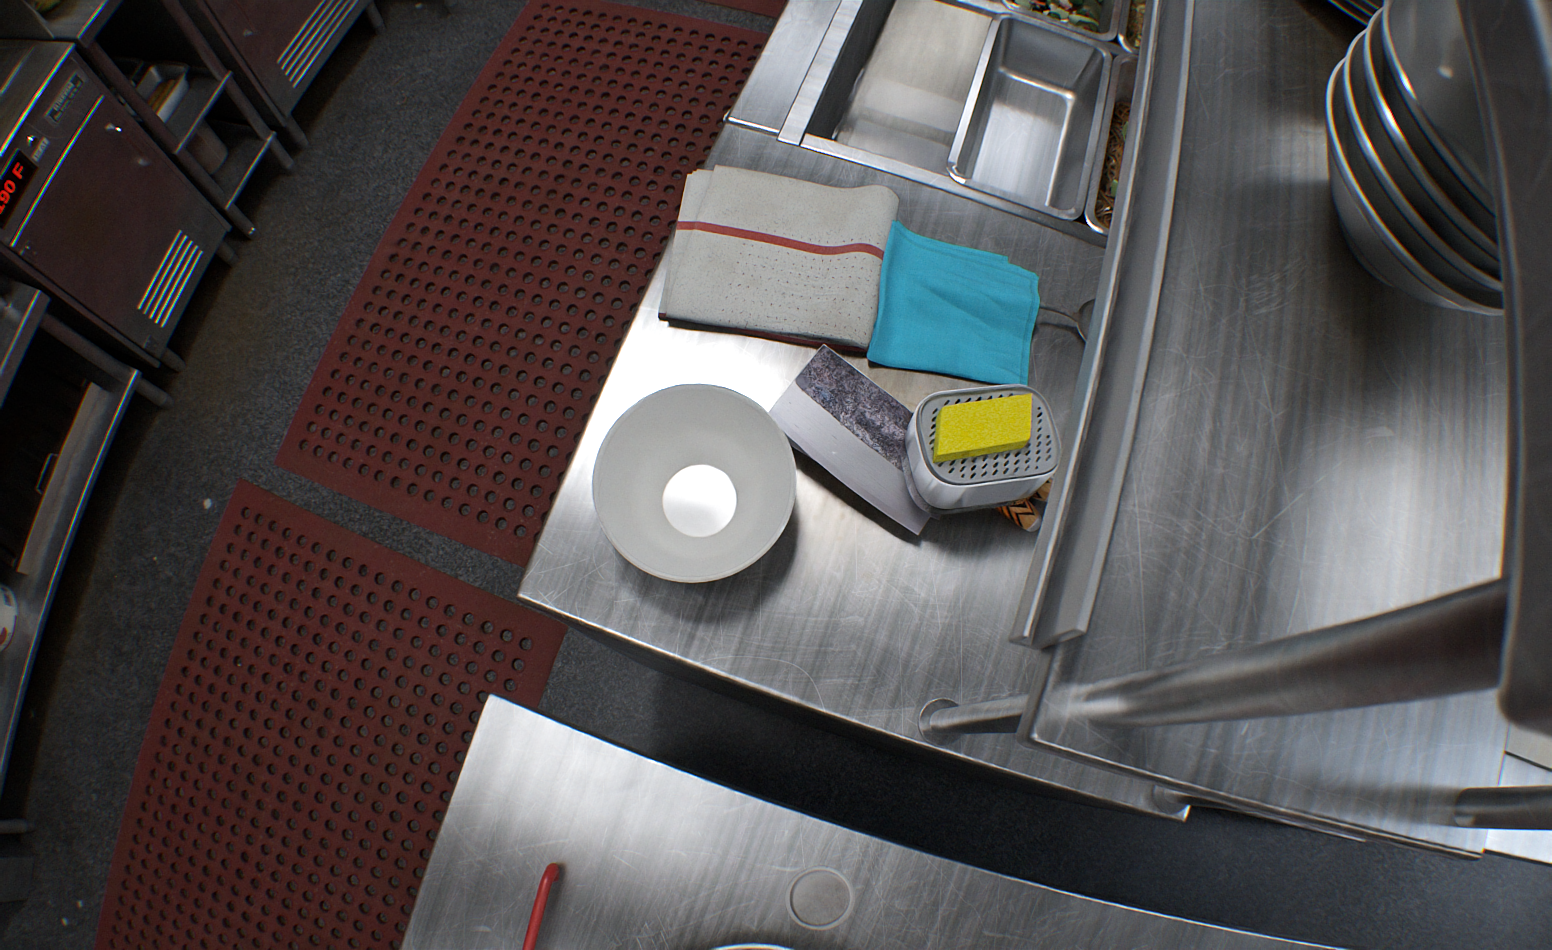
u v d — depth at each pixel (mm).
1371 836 392
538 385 1933
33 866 1595
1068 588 415
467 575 1819
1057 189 1134
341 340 1961
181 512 1858
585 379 1935
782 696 876
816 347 976
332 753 1700
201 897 1597
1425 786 395
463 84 2177
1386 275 440
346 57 2228
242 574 1805
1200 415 456
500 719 908
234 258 2017
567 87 2149
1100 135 1052
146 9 1538
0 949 1515
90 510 1860
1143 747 409
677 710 1744
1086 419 485
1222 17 542
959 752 859
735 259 981
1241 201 495
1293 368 464
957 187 1030
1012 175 1146
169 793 1662
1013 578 906
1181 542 437
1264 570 432
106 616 1785
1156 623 426
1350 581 429
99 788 1666
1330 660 208
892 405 911
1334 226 492
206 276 2034
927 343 972
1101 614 428
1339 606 426
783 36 1102
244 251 2051
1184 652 421
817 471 938
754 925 849
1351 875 1605
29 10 1098
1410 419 456
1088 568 392
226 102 1910
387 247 2029
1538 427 118
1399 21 376
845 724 916
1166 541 437
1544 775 817
